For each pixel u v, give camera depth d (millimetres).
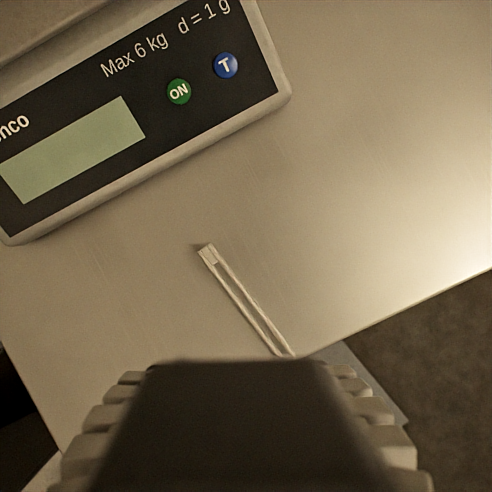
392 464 87
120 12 250
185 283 319
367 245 307
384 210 305
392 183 303
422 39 294
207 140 286
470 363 1179
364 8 295
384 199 304
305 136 304
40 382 334
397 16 294
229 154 309
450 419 1196
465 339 1175
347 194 306
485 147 296
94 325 327
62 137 271
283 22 299
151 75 263
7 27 242
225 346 321
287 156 306
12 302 330
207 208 314
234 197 311
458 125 297
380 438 90
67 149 275
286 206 309
